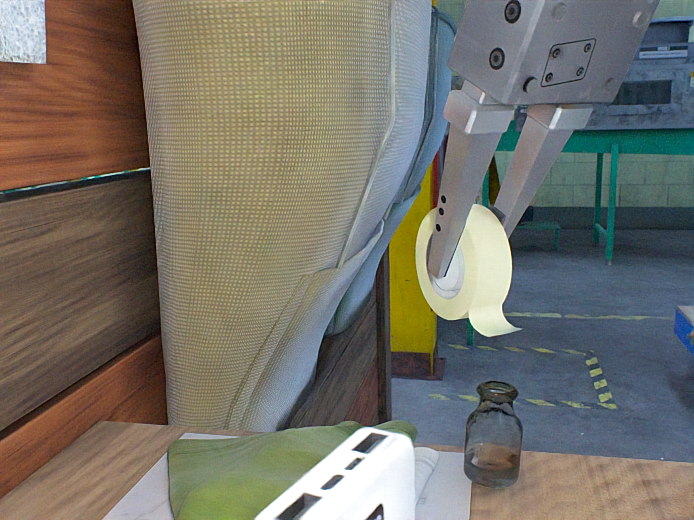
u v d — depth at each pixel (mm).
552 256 5189
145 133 617
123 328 587
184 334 585
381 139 546
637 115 4602
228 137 526
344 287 753
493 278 310
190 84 521
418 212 2756
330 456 184
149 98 553
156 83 543
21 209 457
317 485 170
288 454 404
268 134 520
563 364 2995
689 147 4621
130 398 600
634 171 6137
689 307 2838
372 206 609
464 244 313
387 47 538
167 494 436
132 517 412
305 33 494
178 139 538
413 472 201
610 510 408
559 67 256
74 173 514
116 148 570
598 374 2871
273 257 547
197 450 475
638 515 402
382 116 548
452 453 479
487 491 432
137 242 607
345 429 490
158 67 533
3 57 292
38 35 307
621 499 419
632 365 2962
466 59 266
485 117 267
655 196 6147
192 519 357
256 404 632
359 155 540
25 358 464
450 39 1048
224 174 536
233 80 512
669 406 2549
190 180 544
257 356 593
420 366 2893
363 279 1108
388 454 186
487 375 2894
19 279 456
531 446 2275
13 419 453
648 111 4563
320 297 610
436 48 931
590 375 2864
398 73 563
